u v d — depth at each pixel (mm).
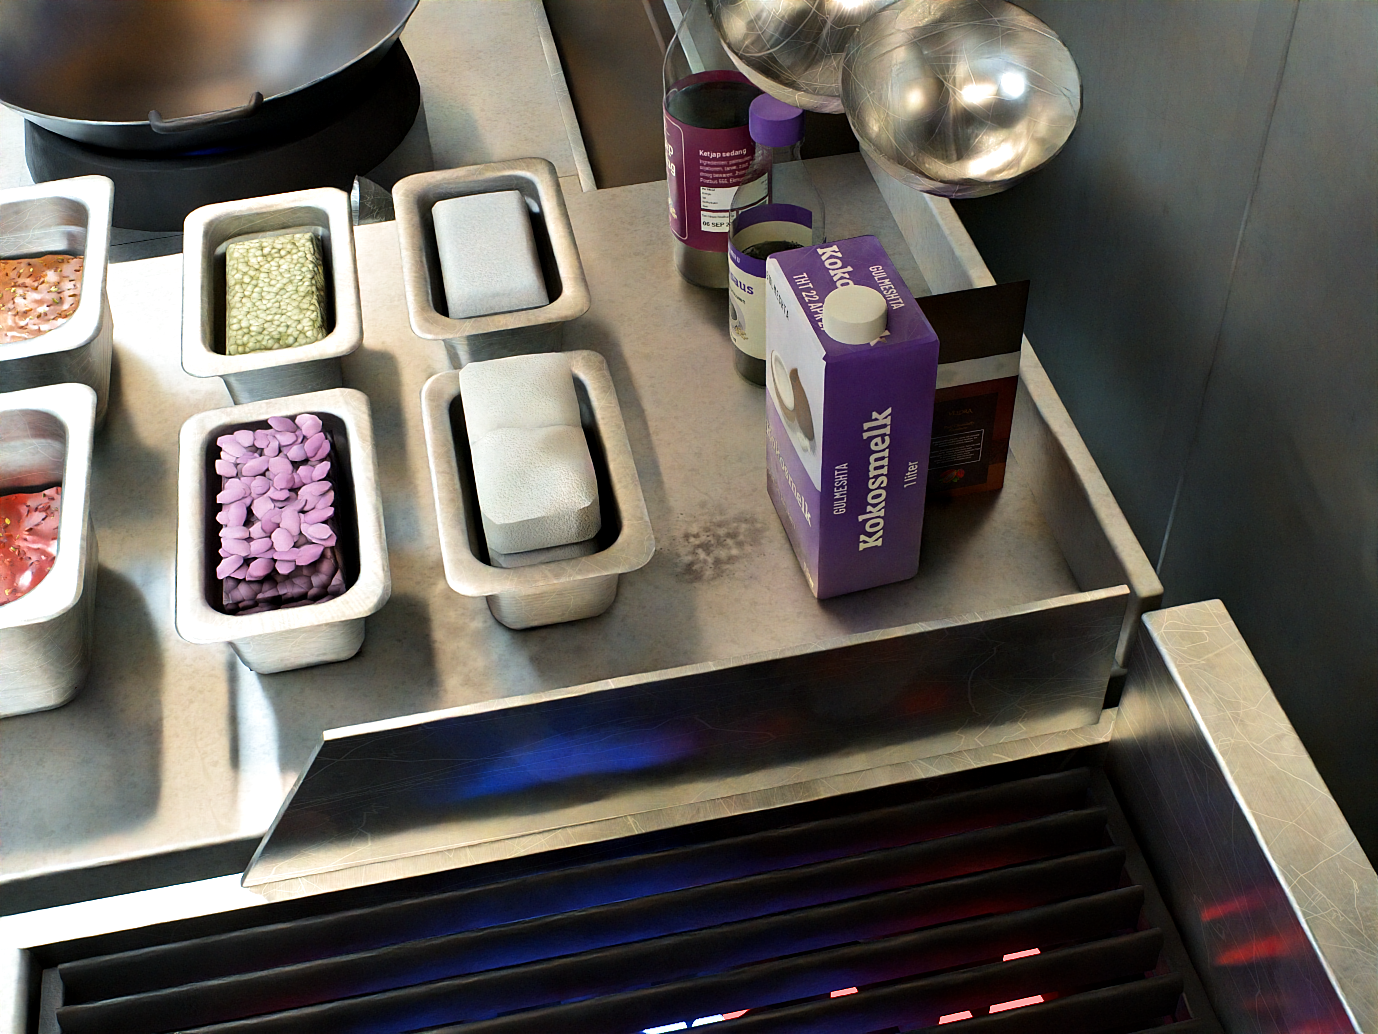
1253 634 885
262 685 860
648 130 1531
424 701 849
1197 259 876
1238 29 787
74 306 994
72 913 767
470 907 775
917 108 572
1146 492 1000
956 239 1011
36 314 993
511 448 839
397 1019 742
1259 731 695
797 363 808
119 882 800
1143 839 788
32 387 939
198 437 901
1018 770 818
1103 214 992
